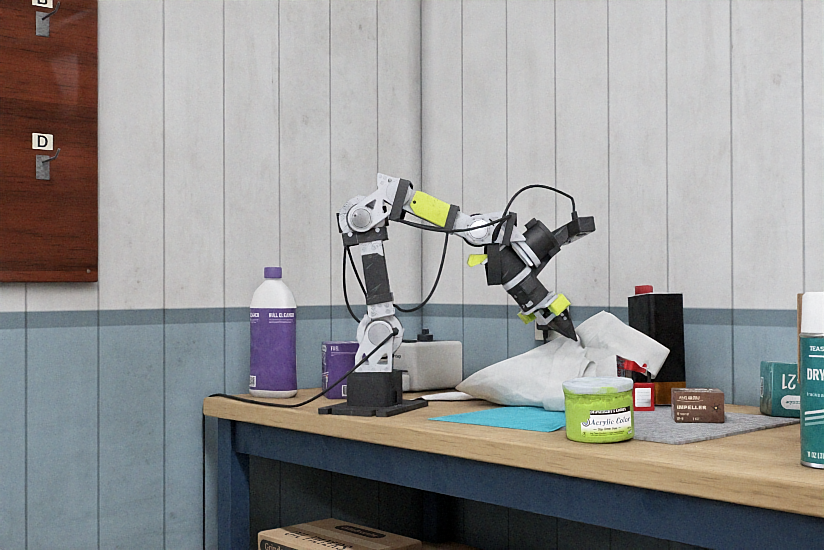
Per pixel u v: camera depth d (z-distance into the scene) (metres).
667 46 2.016
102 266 1.975
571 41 2.186
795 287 1.826
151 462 2.039
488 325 2.356
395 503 2.453
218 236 2.142
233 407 1.977
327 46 2.331
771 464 1.276
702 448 1.401
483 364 2.367
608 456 1.350
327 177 2.329
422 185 2.514
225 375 2.151
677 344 1.849
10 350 1.859
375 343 1.803
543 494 1.466
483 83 2.369
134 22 2.022
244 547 2.042
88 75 1.936
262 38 2.217
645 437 1.470
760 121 1.875
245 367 2.183
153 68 2.048
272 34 2.234
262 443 1.960
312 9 2.305
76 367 1.940
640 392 1.767
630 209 2.078
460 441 1.541
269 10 2.230
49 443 1.905
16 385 1.866
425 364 2.134
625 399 1.451
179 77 2.086
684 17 1.989
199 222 2.113
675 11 2.004
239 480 2.035
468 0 2.404
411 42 2.498
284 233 2.251
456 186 2.430
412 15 2.501
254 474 2.196
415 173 2.503
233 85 2.169
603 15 2.127
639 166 2.063
